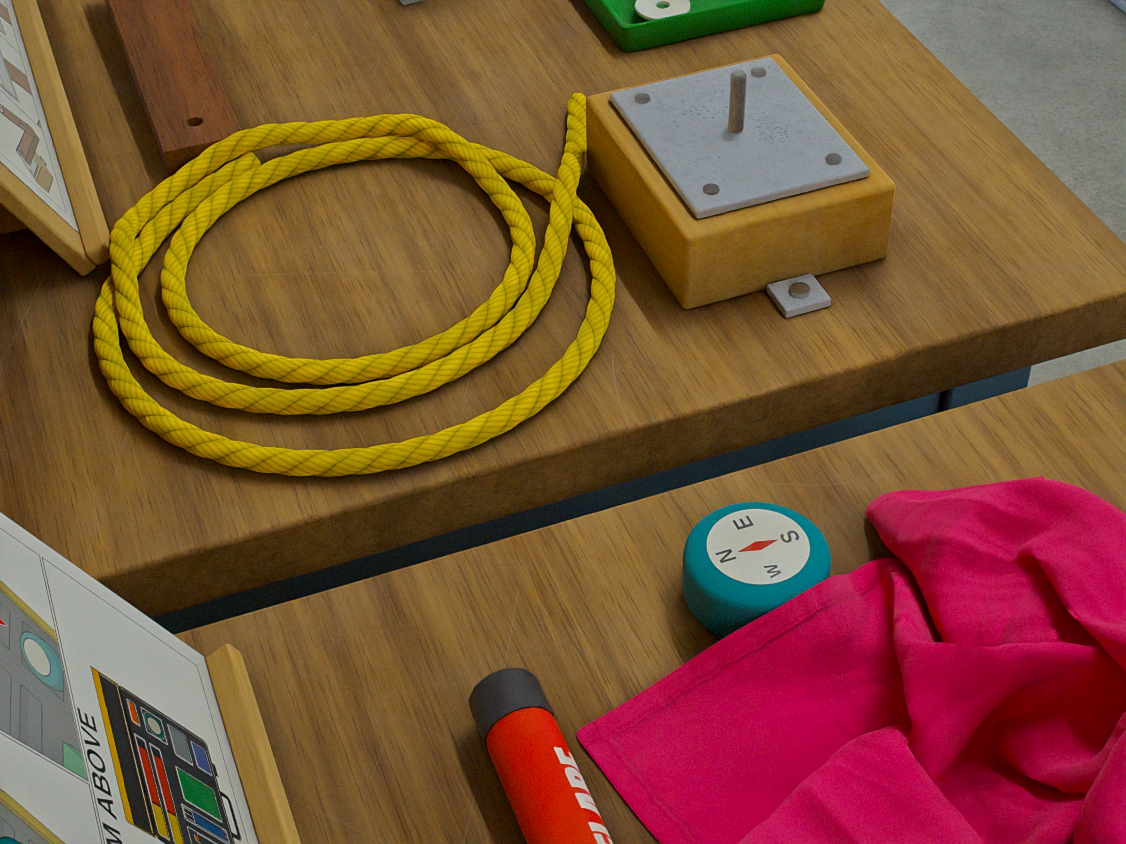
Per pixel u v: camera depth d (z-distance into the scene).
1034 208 0.901
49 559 0.609
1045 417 0.787
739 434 0.816
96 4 1.071
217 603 0.828
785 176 0.840
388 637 0.702
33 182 0.863
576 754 0.659
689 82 0.902
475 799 0.645
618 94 0.895
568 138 0.934
